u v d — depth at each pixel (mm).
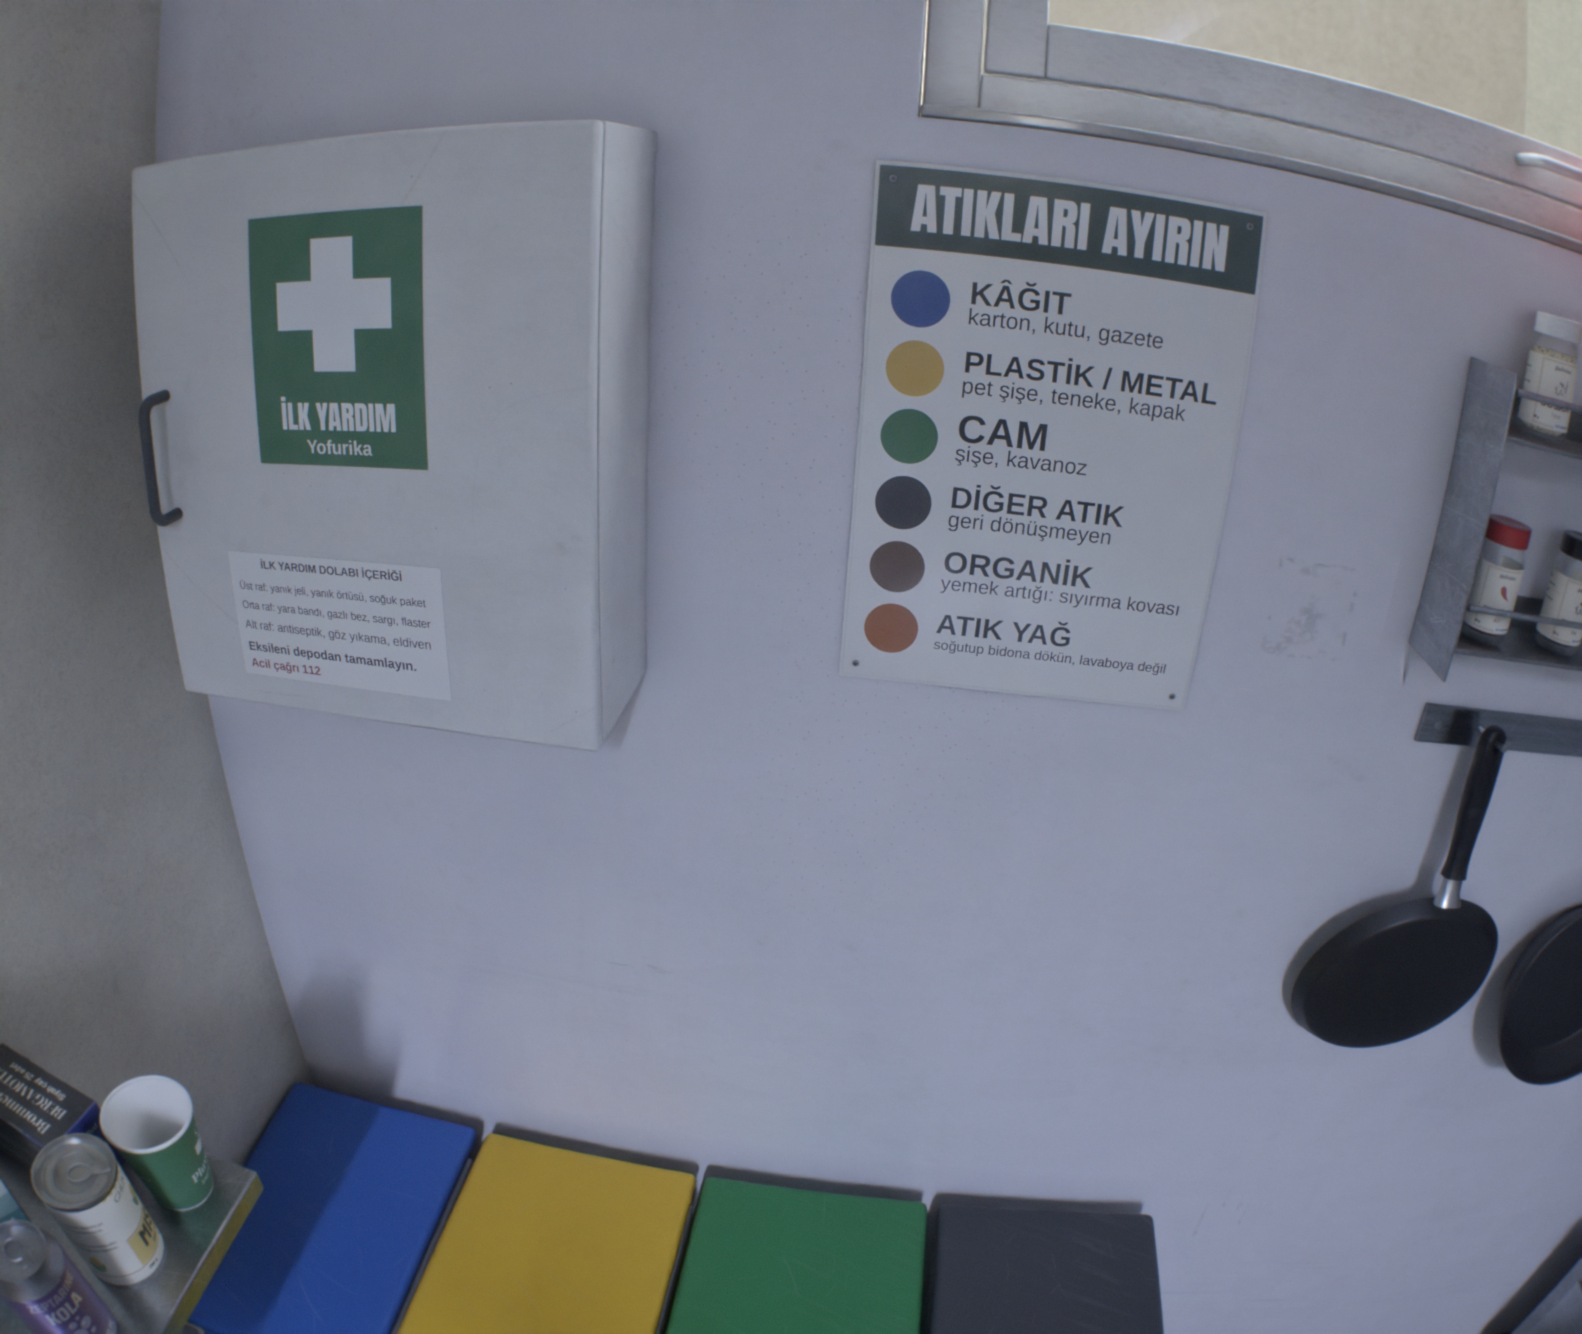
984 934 1005
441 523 737
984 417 797
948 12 722
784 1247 1066
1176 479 793
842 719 928
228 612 798
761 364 809
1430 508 768
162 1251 599
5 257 631
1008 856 963
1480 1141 1063
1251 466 782
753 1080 1137
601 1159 1169
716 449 843
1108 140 696
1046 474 808
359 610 777
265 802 1075
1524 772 849
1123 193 708
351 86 747
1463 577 721
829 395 812
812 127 725
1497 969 947
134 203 659
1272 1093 1055
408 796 1037
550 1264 1018
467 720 804
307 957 1171
